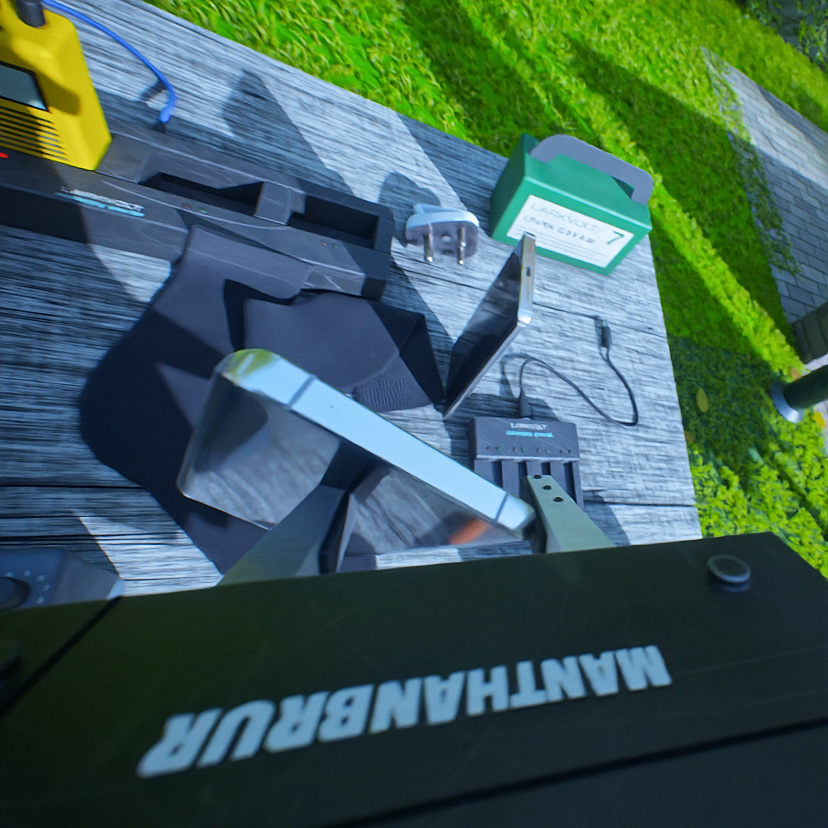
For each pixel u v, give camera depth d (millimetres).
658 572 68
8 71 249
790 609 63
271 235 341
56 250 307
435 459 104
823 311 2159
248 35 1331
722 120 2909
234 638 50
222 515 291
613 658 52
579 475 425
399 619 55
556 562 68
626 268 607
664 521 471
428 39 1728
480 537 124
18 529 250
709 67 3200
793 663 54
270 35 1399
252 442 112
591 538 106
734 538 79
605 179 503
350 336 372
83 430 275
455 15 1931
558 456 416
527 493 134
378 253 381
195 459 145
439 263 458
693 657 54
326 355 357
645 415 517
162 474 284
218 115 402
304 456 110
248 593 57
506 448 393
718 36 3550
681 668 52
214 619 52
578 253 535
